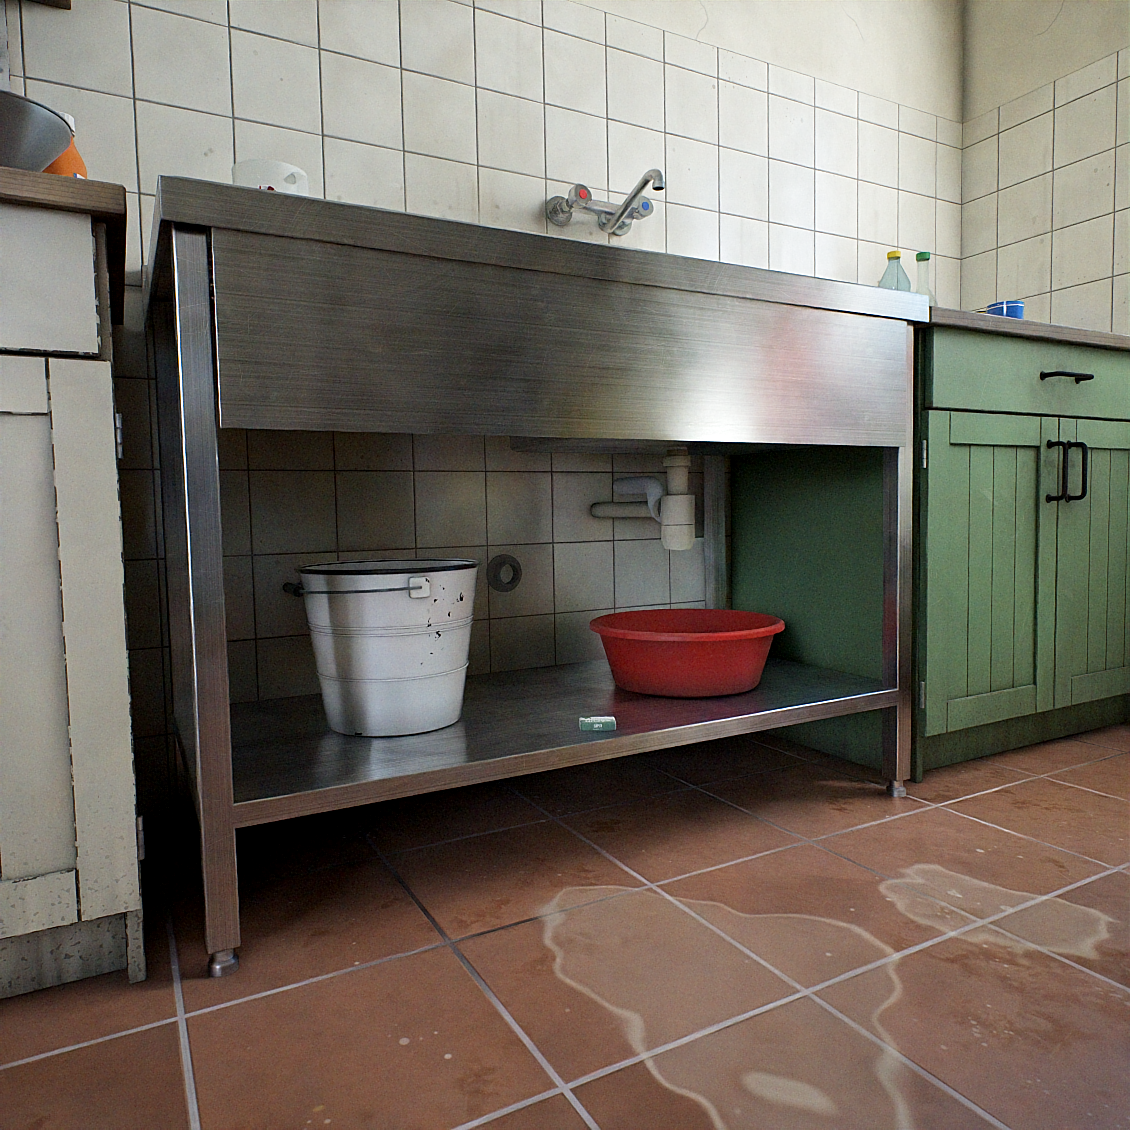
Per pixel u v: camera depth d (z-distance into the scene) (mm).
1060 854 1245
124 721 913
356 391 983
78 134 1343
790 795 1522
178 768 1401
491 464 1715
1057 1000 882
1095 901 1098
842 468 1697
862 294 1364
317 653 1247
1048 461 1693
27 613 872
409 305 1009
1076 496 1710
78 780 895
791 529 1834
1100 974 929
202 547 925
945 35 2305
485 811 1470
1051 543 1711
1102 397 1774
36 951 934
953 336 1537
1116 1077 763
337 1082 776
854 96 2152
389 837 1361
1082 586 1783
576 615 1828
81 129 1345
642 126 1851
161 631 1437
